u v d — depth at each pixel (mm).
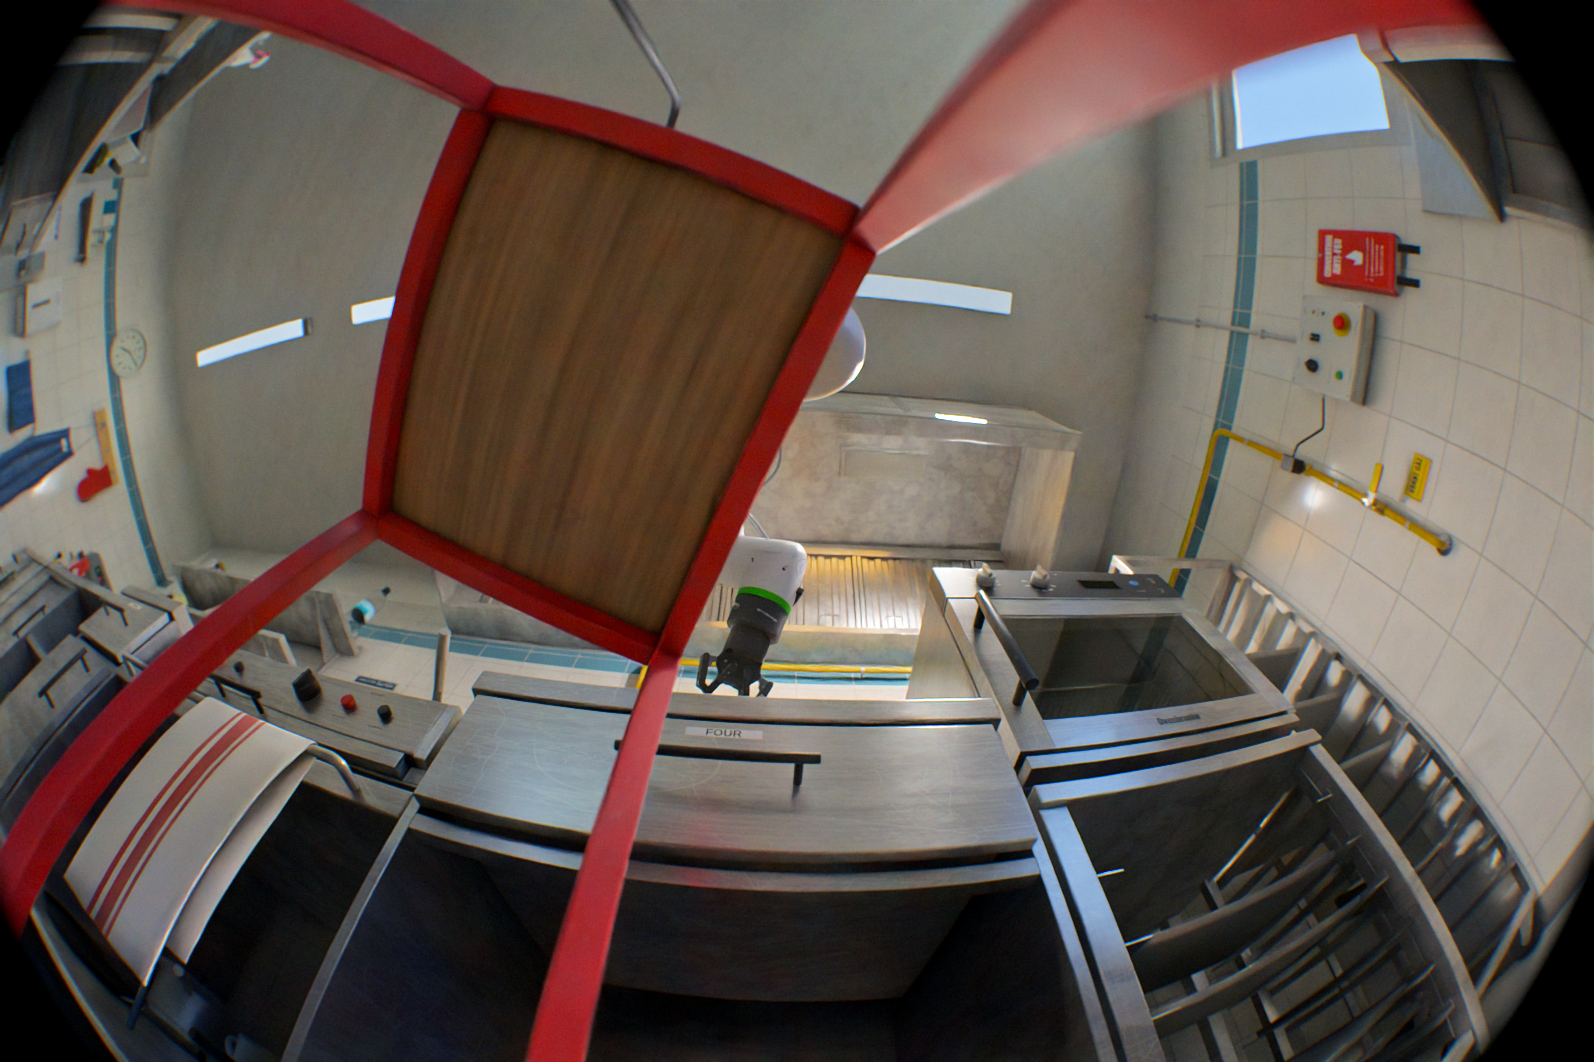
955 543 2143
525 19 1287
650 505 403
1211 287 1381
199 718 355
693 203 312
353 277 1708
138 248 1103
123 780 344
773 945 531
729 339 352
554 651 1839
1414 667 610
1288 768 552
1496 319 292
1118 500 2105
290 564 286
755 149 1598
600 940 207
